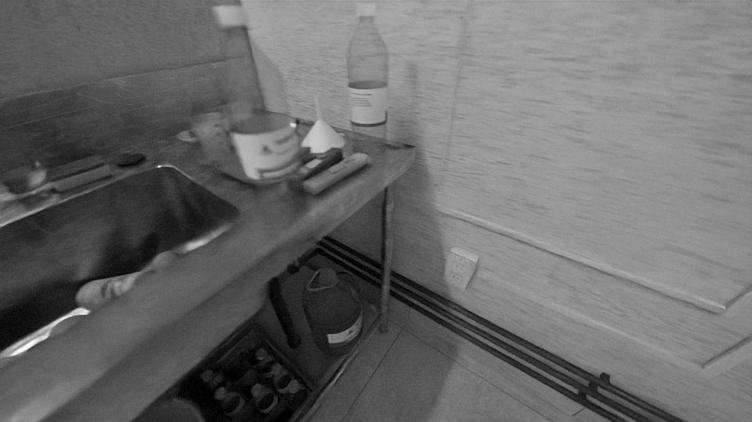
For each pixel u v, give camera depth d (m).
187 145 0.660
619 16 0.344
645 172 0.410
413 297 0.915
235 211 0.452
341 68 0.663
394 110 0.633
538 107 0.456
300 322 1.105
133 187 0.555
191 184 0.540
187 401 0.660
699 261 0.421
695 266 0.428
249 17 0.767
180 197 0.624
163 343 0.257
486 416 0.822
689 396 0.540
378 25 0.552
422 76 0.552
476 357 0.938
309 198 0.450
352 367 0.956
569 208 0.507
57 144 0.538
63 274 0.501
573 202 0.497
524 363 0.804
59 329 0.441
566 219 0.520
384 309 0.944
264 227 0.392
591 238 0.509
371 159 0.558
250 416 0.826
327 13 0.608
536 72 0.433
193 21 0.682
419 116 0.602
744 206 0.358
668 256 0.445
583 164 0.457
